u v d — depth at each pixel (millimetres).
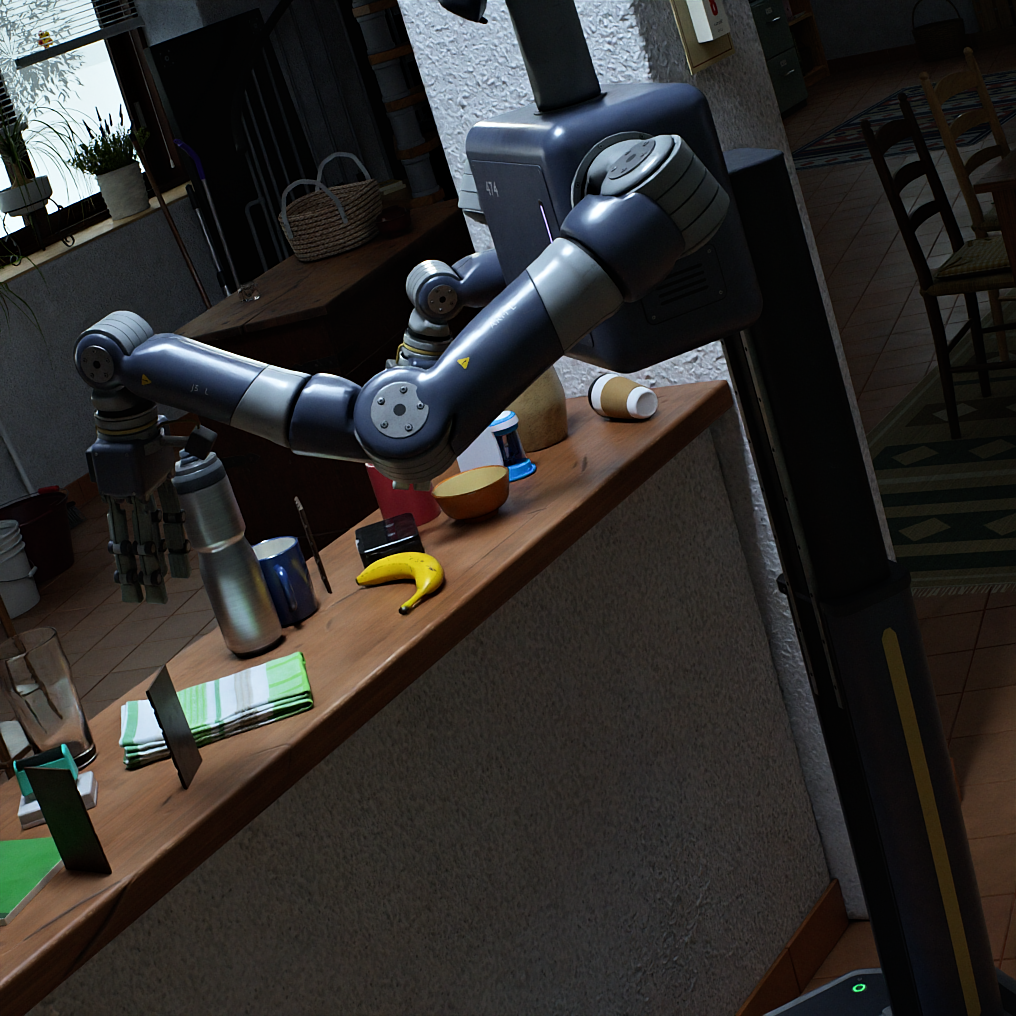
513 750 2590
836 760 2418
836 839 3283
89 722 2415
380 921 2345
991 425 5519
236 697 2303
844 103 11774
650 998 2822
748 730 3106
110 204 8342
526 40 2071
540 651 2655
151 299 8257
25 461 7629
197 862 2033
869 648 2275
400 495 2759
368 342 6125
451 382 1852
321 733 2209
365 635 2421
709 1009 2956
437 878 2440
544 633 2666
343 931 2288
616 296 1884
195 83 8464
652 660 2885
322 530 6168
